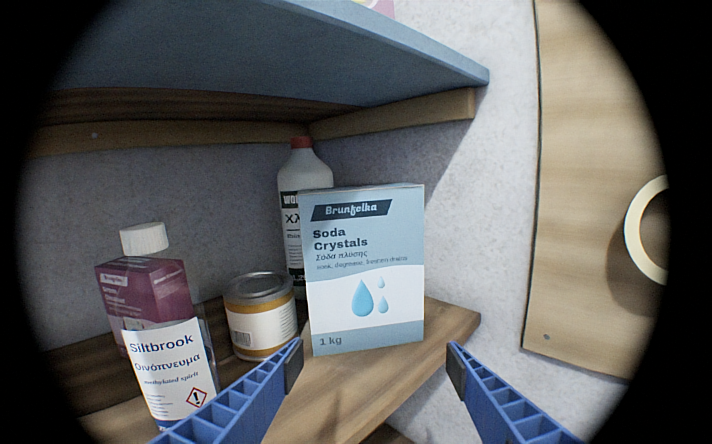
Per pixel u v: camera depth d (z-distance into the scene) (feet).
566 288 1.019
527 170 1.096
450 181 1.353
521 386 1.261
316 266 1.044
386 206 1.032
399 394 0.913
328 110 1.544
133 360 0.631
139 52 0.580
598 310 0.942
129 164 1.336
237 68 0.784
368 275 1.079
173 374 0.648
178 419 0.673
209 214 1.647
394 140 1.539
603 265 0.912
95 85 0.723
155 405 0.657
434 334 1.211
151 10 0.423
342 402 0.883
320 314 1.087
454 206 1.363
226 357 1.154
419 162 1.455
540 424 0.268
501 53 1.064
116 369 1.044
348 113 1.654
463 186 1.310
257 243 1.879
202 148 1.573
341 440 0.748
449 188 1.363
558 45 0.872
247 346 1.082
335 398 0.901
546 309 1.087
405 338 1.162
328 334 1.110
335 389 0.941
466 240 1.351
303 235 1.013
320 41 0.652
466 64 0.962
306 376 1.012
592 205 0.910
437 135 1.353
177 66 0.706
